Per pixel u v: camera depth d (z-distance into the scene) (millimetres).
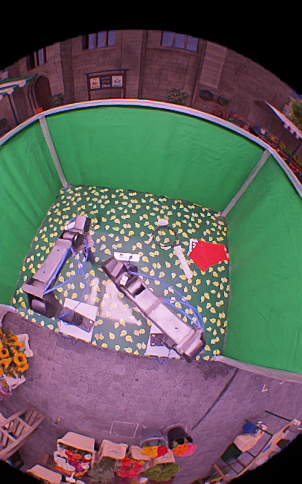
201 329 333
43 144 654
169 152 718
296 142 2646
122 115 527
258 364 406
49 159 788
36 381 1118
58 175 967
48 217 982
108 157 818
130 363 1301
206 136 549
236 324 682
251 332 544
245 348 543
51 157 793
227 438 779
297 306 308
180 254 904
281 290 417
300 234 330
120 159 830
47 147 701
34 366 1188
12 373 765
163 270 877
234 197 858
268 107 1846
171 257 907
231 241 933
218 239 973
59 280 828
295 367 207
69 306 772
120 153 784
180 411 1083
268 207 543
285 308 370
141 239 940
